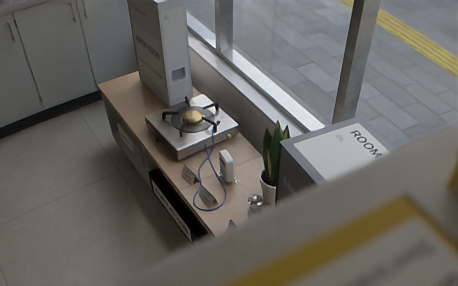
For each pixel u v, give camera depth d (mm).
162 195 2198
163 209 2379
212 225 1823
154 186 2248
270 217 405
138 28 2021
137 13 1946
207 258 372
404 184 453
